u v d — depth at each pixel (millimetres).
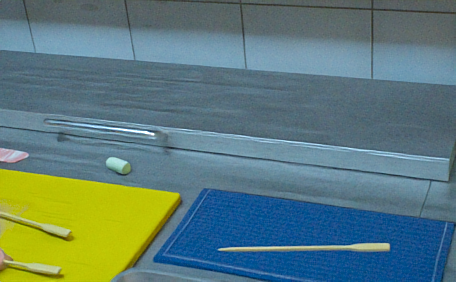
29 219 894
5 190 956
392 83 1077
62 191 942
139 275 761
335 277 772
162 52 1261
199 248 834
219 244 837
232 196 919
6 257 818
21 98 1149
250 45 1192
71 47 1327
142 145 1054
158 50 1262
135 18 1248
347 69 1150
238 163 989
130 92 1132
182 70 1184
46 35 1335
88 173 1002
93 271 798
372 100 1037
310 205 888
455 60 1080
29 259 827
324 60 1157
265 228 855
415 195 889
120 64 1228
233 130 1000
